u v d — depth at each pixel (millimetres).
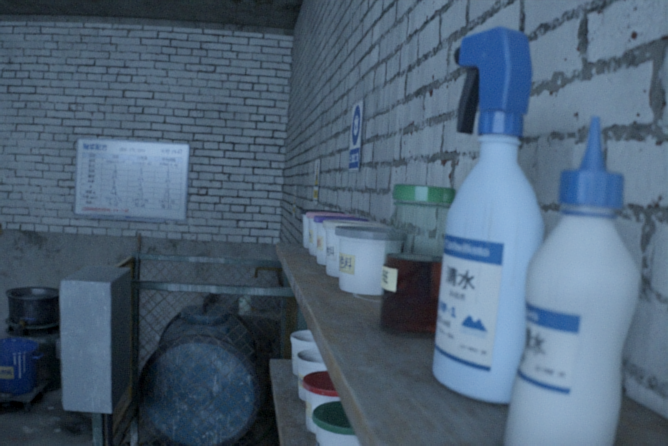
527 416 279
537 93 584
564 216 287
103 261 4456
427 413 357
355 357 474
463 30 806
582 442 264
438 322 424
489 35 391
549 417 270
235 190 4574
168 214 4487
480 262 378
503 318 369
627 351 414
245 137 4548
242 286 2020
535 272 282
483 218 377
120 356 1762
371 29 1468
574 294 262
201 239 4567
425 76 984
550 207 550
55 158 4325
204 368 2114
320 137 2414
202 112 4476
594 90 477
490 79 391
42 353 3737
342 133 1848
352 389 396
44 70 4244
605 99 460
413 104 1052
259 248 4643
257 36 4486
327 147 2182
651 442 311
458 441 316
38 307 3956
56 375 4120
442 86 893
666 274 377
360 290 769
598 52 470
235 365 2128
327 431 816
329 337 533
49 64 4246
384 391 395
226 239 4598
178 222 4526
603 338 263
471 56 411
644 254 403
